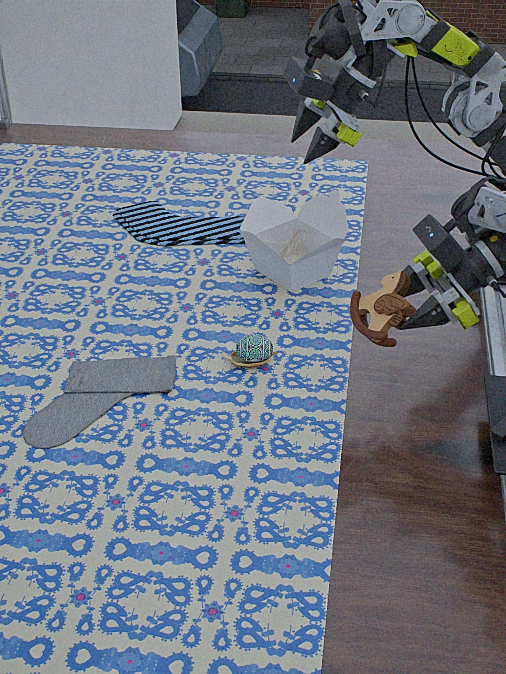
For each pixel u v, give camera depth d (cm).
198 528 115.4
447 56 135.9
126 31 336.3
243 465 124.7
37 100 258.1
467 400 136.2
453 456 126.2
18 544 113.5
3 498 120.0
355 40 131.7
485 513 117.4
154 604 105.8
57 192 194.0
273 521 116.2
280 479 122.4
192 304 157.8
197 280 164.3
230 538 114.0
